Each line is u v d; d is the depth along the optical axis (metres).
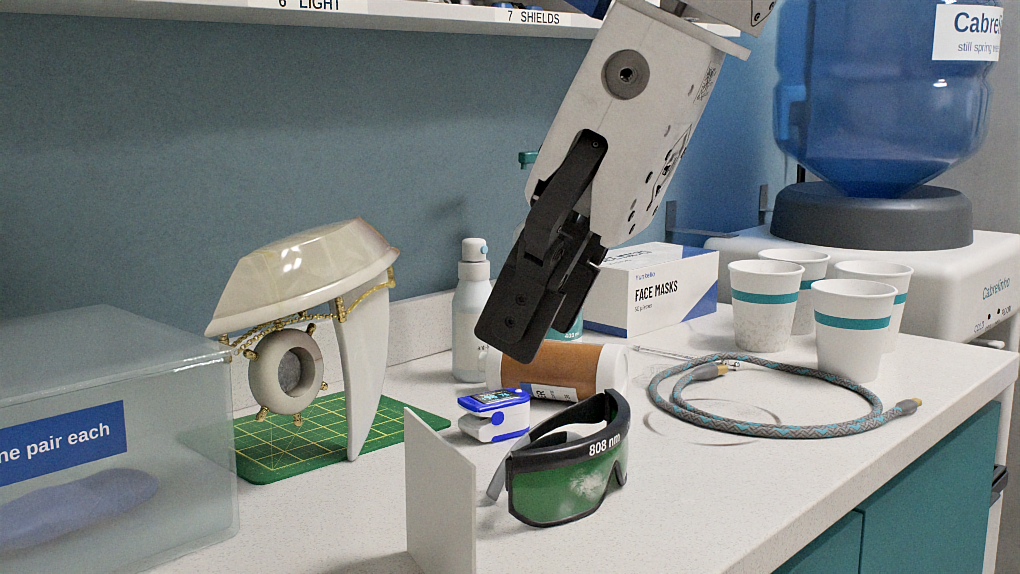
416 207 1.006
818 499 0.669
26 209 0.716
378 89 0.947
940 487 0.915
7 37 0.690
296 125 0.882
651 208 0.483
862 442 0.770
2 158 0.699
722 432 0.791
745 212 1.532
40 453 0.512
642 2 0.421
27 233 0.719
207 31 0.804
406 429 0.573
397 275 1.000
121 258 0.776
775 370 0.958
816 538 0.729
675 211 1.374
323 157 0.910
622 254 1.152
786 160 1.612
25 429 0.505
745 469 0.717
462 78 1.030
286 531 0.619
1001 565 1.527
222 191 0.835
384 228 0.978
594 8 0.454
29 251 0.722
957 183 1.482
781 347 1.022
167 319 0.813
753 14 0.426
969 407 0.908
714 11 0.417
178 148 0.799
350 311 0.688
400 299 1.007
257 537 0.611
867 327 0.901
